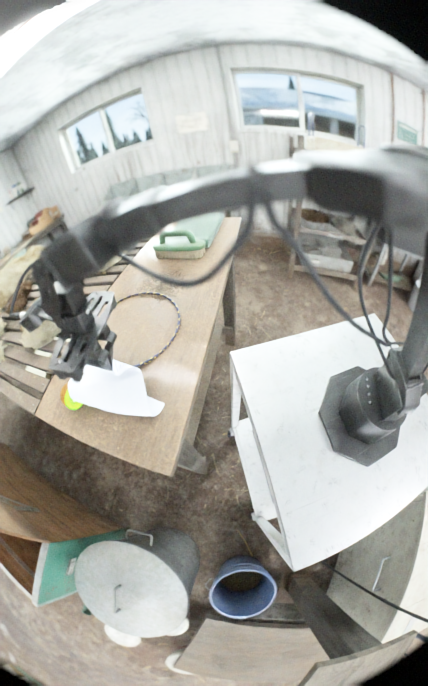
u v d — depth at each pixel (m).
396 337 1.198
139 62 0.551
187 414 0.338
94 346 0.268
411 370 0.170
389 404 0.231
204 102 0.956
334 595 0.328
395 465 0.248
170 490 0.940
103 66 0.462
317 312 1.466
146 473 1.008
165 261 0.632
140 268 0.184
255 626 0.301
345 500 0.247
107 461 1.067
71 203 2.053
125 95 0.936
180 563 0.464
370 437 0.268
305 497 0.272
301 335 0.465
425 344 0.131
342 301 1.496
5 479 0.582
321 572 0.523
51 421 0.361
